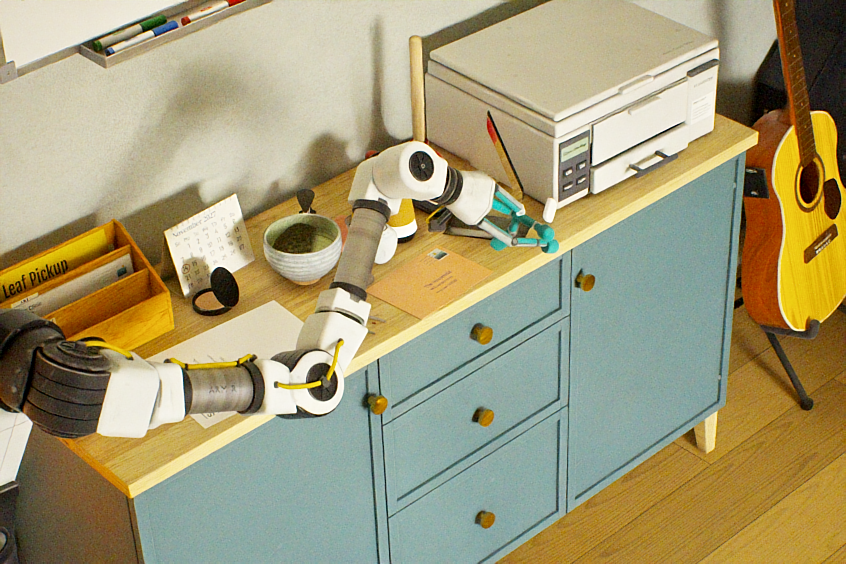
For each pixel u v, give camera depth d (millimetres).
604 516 3740
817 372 4114
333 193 3287
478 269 3062
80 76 2854
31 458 2932
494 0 3460
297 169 3284
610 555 3643
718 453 3892
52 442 2828
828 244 3996
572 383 3367
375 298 3006
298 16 3125
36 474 2947
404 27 3320
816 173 4037
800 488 3788
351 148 3359
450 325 3046
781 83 4139
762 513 3728
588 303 3305
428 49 3390
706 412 3769
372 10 3244
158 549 2774
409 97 3410
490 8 3462
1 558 2602
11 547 2621
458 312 3007
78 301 2853
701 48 3281
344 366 2622
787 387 4072
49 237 2949
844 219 4051
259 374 2527
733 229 3535
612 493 3798
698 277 3534
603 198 3239
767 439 3924
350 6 3202
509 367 3217
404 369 3009
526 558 3645
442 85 3309
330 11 3173
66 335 2865
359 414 2977
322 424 2922
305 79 3201
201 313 2982
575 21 3382
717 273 3577
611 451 3583
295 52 3157
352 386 2934
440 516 3265
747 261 3921
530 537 3495
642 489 3805
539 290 3181
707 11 3962
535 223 2792
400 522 3187
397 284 3034
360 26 3240
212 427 2740
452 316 3027
